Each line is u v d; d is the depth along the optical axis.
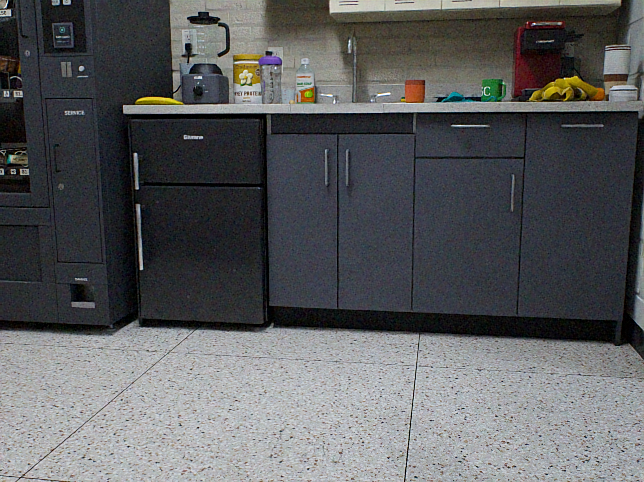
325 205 2.642
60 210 2.629
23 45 2.537
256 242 2.663
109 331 2.774
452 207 2.562
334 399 2.084
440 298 2.630
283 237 2.693
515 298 2.582
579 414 1.970
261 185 2.687
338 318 2.798
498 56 3.010
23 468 1.674
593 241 2.497
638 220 2.531
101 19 2.551
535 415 1.965
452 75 3.059
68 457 1.728
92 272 2.653
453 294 2.619
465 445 1.784
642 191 2.490
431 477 1.624
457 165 2.531
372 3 2.819
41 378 2.265
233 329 2.794
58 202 2.625
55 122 2.569
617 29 2.910
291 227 2.681
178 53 3.251
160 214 2.710
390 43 3.078
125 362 2.413
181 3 3.205
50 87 2.548
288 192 2.658
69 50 2.507
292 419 1.944
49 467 1.678
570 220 2.498
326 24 3.114
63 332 2.763
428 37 3.049
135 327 2.827
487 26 2.999
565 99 2.405
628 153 2.424
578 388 2.163
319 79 3.157
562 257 2.526
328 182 2.624
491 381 2.224
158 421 1.935
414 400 2.074
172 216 2.703
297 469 1.664
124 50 2.742
